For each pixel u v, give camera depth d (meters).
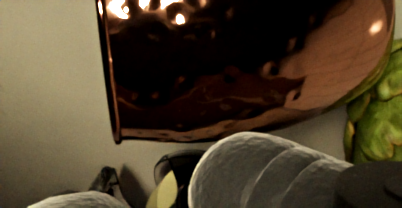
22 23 0.372
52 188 0.519
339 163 0.114
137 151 0.480
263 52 0.250
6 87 0.418
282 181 0.113
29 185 0.515
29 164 0.491
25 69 0.404
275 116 0.269
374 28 0.262
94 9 0.365
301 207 0.109
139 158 0.487
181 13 0.244
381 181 0.108
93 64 0.402
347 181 0.108
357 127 0.368
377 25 0.262
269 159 0.117
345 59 0.261
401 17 0.375
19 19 0.370
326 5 0.252
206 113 0.261
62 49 0.390
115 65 0.249
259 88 0.257
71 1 0.360
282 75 0.255
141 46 0.247
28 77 0.410
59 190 0.522
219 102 0.258
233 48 0.248
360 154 0.365
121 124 0.265
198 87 0.253
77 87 0.419
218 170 0.119
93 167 0.496
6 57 0.395
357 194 0.104
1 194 0.525
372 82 0.281
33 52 0.392
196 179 0.123
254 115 0.266
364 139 0.353
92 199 0.130
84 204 0.128
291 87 0.259
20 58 0.396
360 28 0.259
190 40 0.246
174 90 0.253
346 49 0.259
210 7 0.244
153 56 0.248
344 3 0.254
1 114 0.440
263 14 0.247
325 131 0.465
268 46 0.250
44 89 0.420
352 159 0.382
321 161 0.114
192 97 0.255
